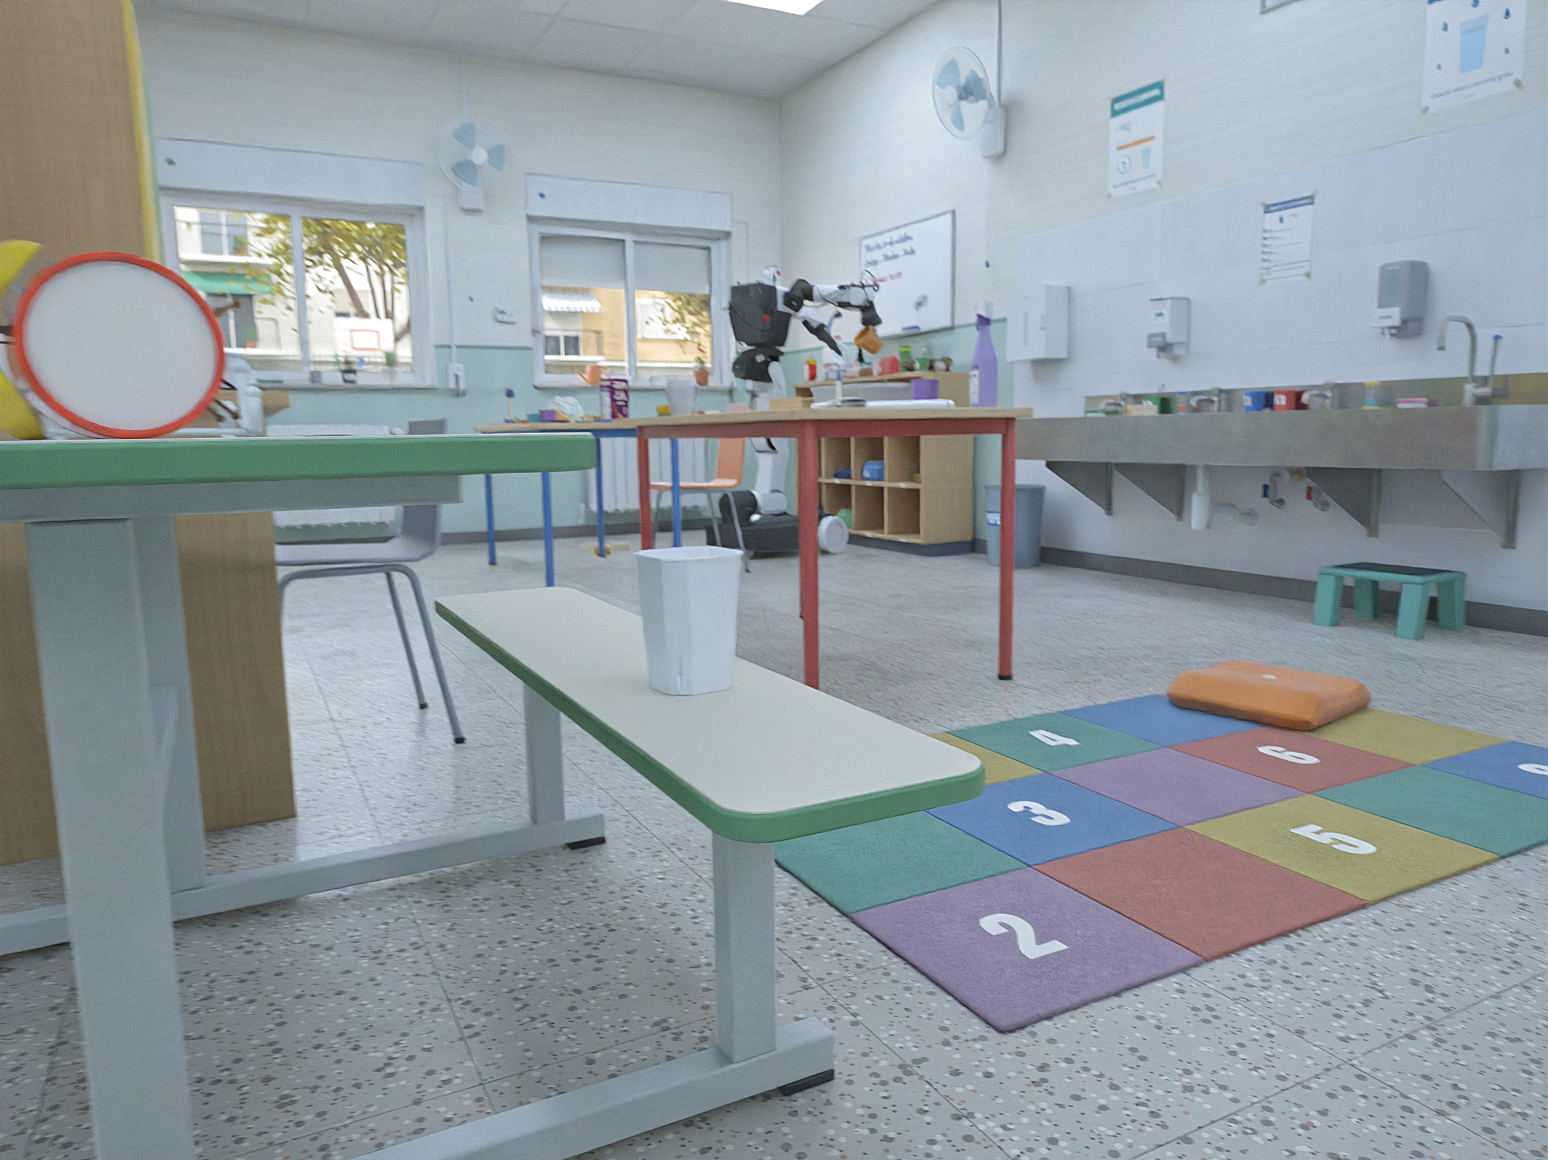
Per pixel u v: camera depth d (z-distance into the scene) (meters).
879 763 0.855
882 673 2.875
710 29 5.898
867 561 5.340
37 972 1.323
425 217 6.205
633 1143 0.986
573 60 6.352
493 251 6.394
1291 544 3.965
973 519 5.637
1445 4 3.335
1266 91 3.912
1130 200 4.521
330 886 1.518
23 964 1.344
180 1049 0.791
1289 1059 1.099
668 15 5.691
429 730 2.387
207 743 1.774
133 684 0.747
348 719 2.492
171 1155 0.794
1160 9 4.306
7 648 1.630
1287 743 2.157
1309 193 3.792
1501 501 3.239
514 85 6.341
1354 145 3.632
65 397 0.650
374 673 2.975
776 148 7.179
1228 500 4.199
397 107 6.057
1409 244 3.493
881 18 5.780
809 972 1.292
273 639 1.803
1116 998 1.222
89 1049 0.760
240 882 1.462
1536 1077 1.063
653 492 6.914
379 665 3.079
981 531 5.585
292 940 1.396
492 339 6.451
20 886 1.581
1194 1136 0.983
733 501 4.952
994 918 1.406
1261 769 1.997
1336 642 3.185
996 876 1.540
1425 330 3.468
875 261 6.238
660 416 3.097
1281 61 3.849
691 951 1.349
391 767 2.123
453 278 6.305
